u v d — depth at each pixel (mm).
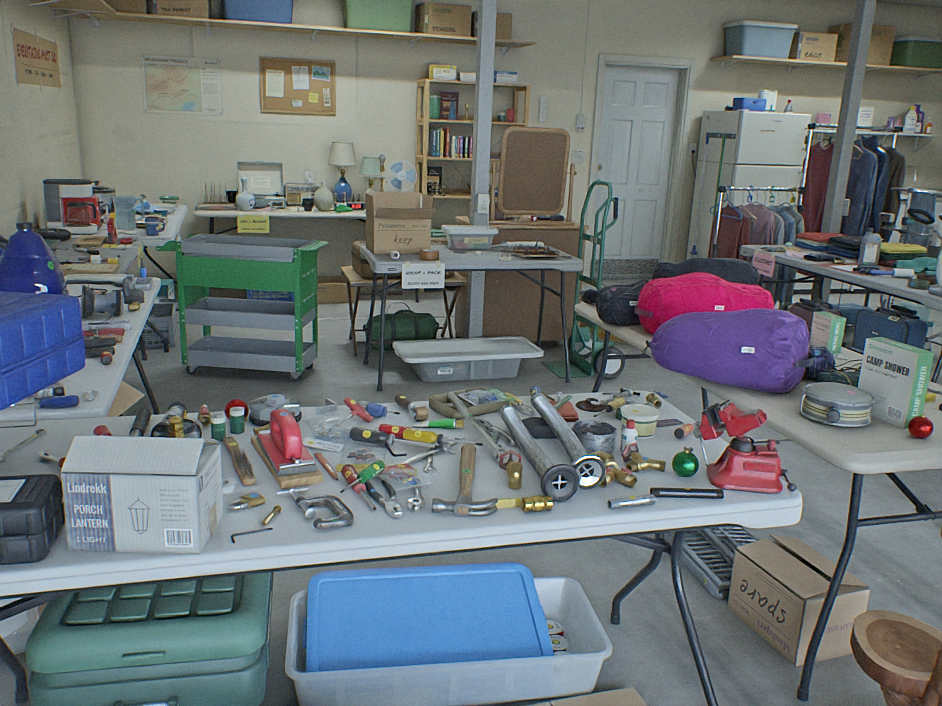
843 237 5437
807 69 8213
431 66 7048
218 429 1954
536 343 5860
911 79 8550
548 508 1673
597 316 3458
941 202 8623
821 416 2244
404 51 7167
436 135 7096
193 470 1429
